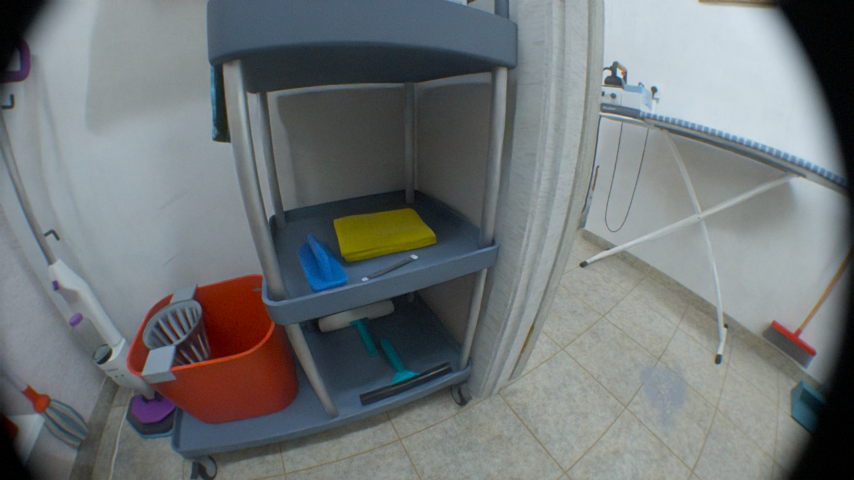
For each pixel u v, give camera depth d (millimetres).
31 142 195
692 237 900
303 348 387
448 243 522
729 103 535
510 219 457
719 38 440
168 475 372
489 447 564
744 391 431
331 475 495
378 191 756
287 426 492
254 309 629
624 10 798
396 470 520
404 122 689
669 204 1001
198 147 478
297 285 403
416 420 653
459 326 748
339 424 511
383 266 452
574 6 236
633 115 848
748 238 600
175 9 287
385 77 471
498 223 506
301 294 383
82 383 383
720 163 673
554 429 580
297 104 547
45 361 264
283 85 416
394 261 466
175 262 560
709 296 827
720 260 757
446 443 586
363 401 563
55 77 181
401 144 717
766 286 519
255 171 252
